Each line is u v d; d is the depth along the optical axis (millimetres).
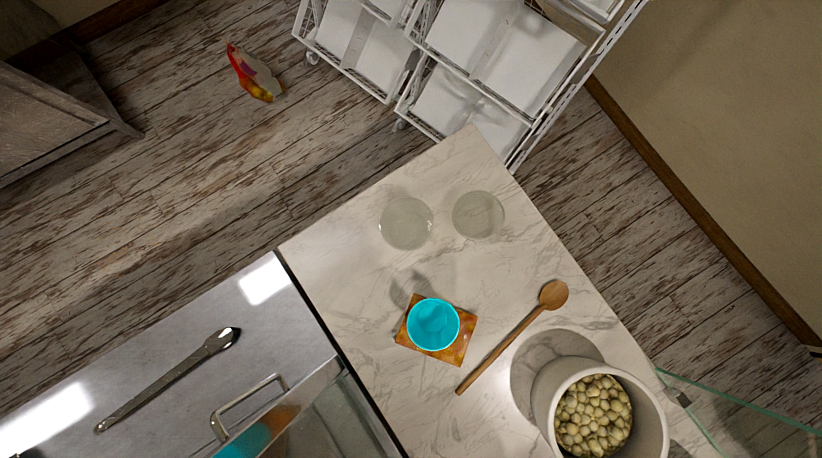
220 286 678
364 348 661
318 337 664
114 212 1619
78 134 1456
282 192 1629
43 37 1405
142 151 1658
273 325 667
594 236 1595
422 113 1489
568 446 578
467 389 650
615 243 1590
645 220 1603
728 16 1054
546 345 660
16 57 1189
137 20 1747
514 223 692
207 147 1660
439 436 639
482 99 1383
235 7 1757
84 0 1594
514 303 671
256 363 658
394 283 677
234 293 676
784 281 1417
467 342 640
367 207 698
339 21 1484
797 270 1344
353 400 648
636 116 1537
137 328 1548
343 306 671
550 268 680
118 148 1660
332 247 687
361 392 651
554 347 659
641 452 551
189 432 642
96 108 1403
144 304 1562
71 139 1459
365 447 637
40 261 1590
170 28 1742
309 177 1638
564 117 1673
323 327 678
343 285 677
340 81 1703
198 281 1575
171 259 1589
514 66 1107
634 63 1395
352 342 662
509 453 635
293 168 1645
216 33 1738
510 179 704
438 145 715
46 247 1598
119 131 1671
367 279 678
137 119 1679
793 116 1063
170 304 1561
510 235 689
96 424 646
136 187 1635
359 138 1663
